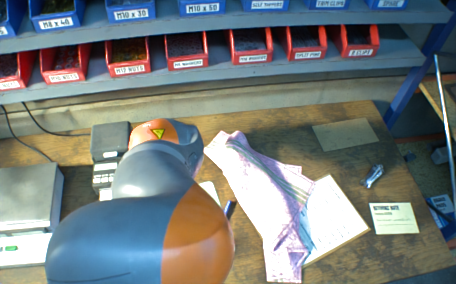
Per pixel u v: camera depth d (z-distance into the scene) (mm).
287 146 1150
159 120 728
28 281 855
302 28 920
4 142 1134
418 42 1097
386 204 1022
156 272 325
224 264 362
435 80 1211
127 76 804
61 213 982
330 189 1049
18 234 870
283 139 1168
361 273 893
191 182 457
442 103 1060
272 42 896
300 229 968
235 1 743
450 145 1049
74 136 1156
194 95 1163
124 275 322
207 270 344
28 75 792
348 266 906
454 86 1157
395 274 890
